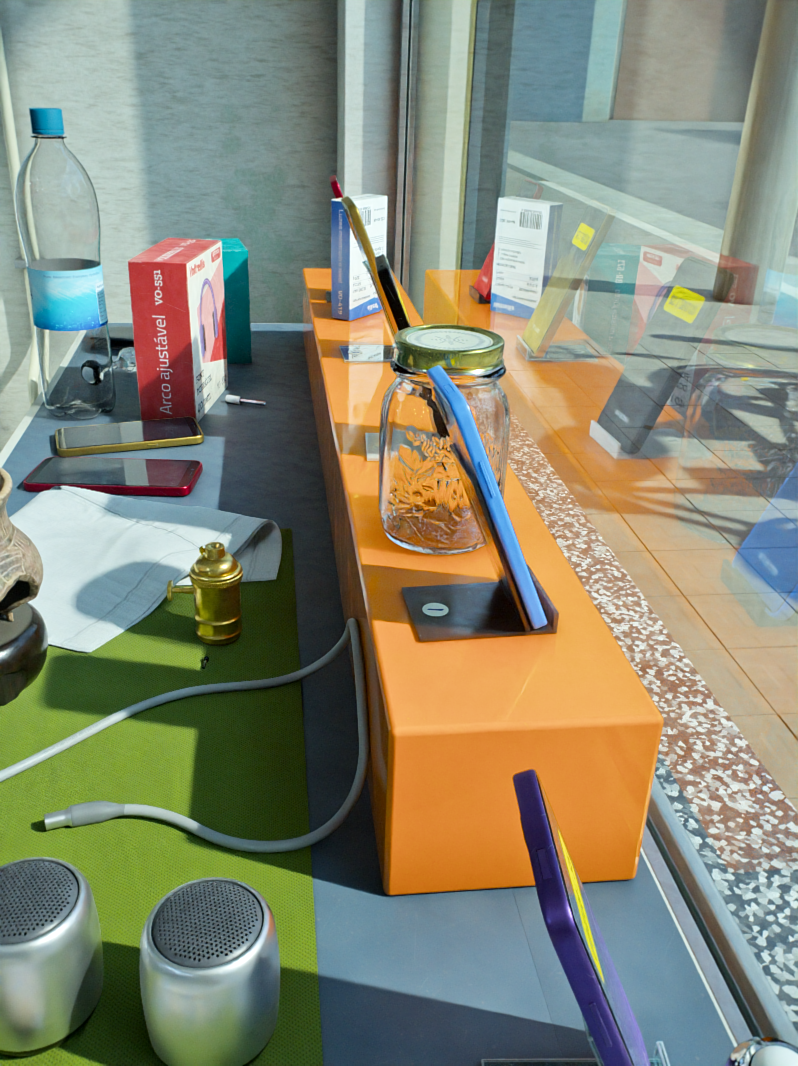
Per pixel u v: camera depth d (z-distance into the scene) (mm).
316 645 742
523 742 485
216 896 425
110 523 877
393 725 477
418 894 524
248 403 1255
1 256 1688
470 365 590
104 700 669
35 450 1084
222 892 428
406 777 486
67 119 1608
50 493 904
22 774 599
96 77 1587
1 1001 410
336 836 560
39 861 445
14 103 1589
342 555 772
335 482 836
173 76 1599
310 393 1300
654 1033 454
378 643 543
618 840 522
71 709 659
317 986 469
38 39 1555
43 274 1096
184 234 1707
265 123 1645
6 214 1660
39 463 1050
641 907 521
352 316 1211
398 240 1583
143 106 1613
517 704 495
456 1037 449
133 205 1677
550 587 607
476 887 524
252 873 532
